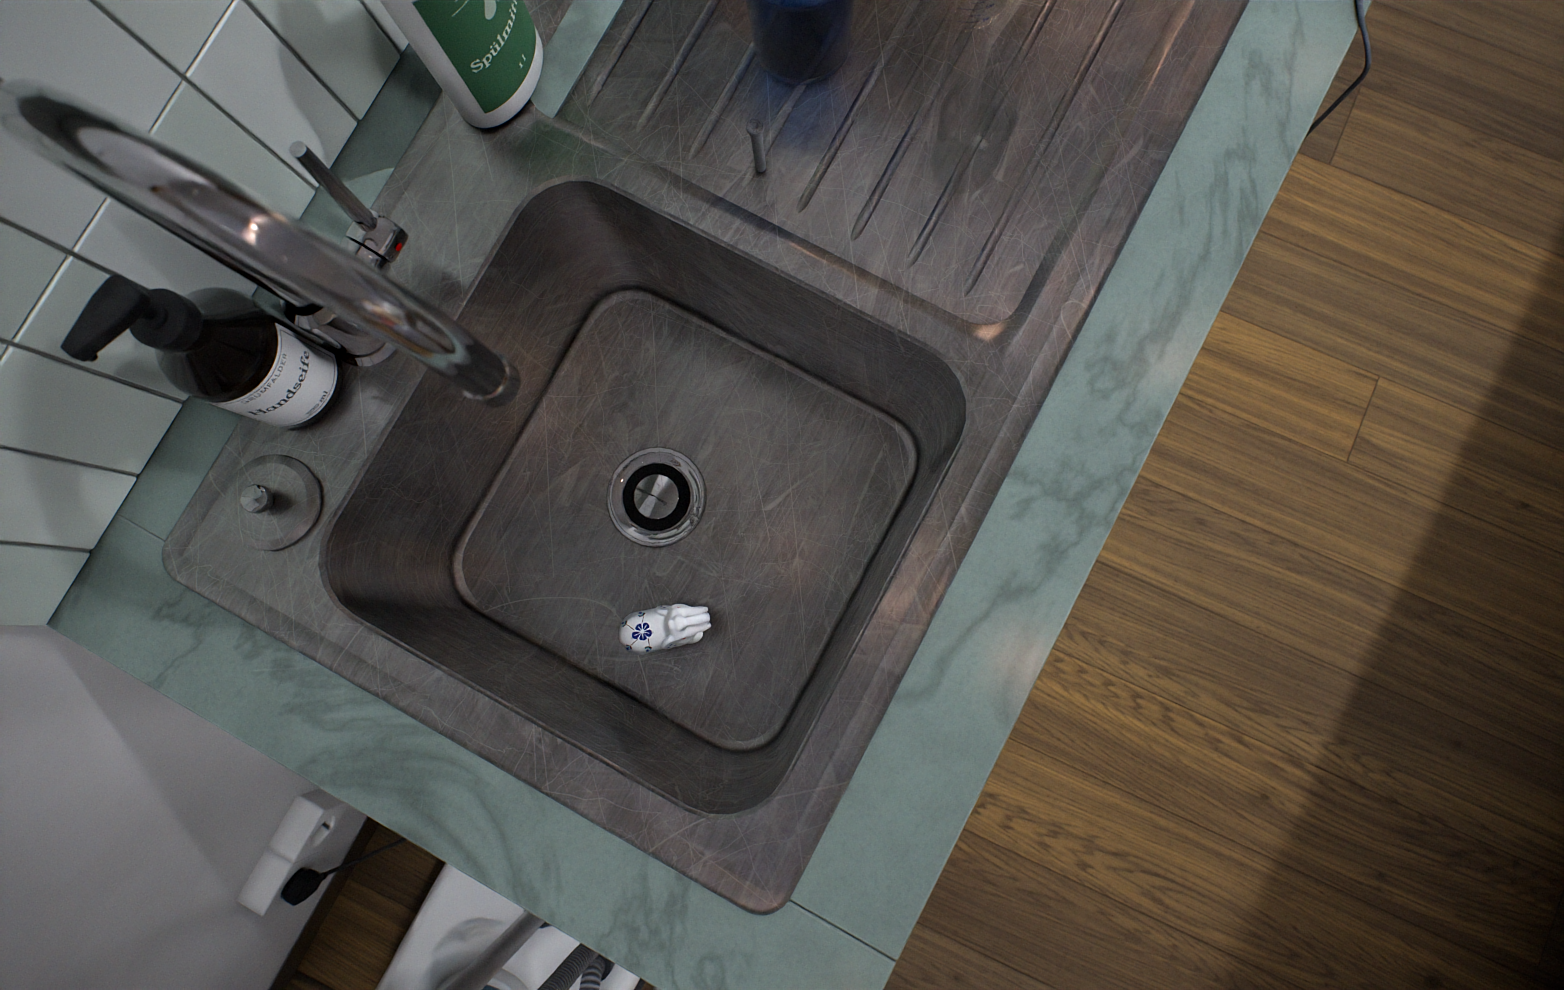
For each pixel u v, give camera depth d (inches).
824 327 28.80
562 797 24.78
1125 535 61.33
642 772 25.53
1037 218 26.85
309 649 25.52
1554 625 59.70
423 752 25.21
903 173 27.16
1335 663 59.81
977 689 24.97
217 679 25.65
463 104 26.06
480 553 33.45
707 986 24.18
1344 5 27.26
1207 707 59.69
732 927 24.35
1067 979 57.77
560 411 34.07
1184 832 58.72
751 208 27.16
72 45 19.02
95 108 12.75
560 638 32.96
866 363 29.86
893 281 26.73
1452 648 59.71
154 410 25.71
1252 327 62.93
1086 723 59.80
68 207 20.60
